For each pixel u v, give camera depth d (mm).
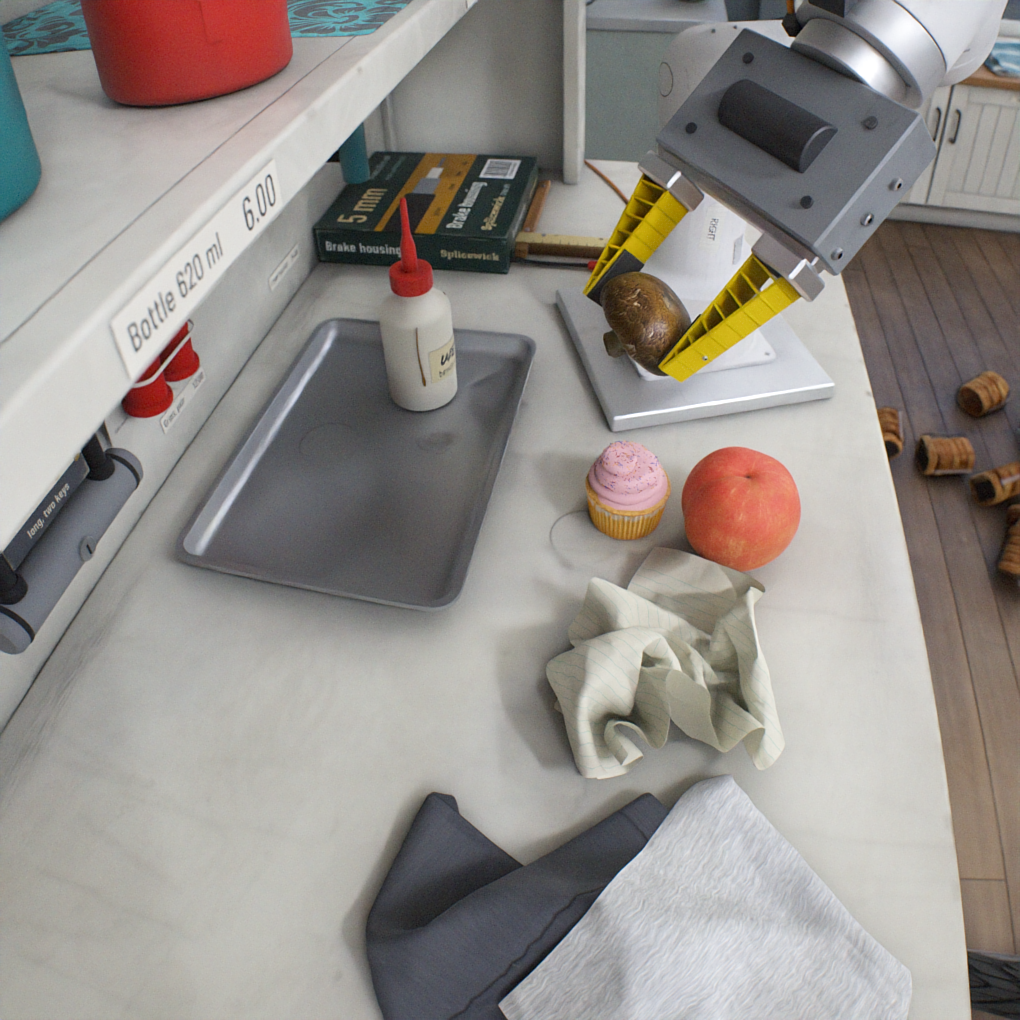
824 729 452
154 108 268
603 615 496
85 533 487
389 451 667
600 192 1039
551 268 892
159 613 549
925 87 348
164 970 359
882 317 2198
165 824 426
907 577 535
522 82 1040
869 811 408
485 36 1013
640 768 444
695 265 669
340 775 451
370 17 345
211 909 387
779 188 363
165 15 245
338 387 738
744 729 416
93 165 230
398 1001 339
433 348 667
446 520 604
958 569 1494
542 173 1094
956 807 1119
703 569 524
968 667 1318
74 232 194
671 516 599
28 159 207
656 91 1689
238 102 265
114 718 482
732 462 535
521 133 1083
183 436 684
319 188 918
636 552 574
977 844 1065
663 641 449
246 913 385
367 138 1050
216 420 715
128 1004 343
